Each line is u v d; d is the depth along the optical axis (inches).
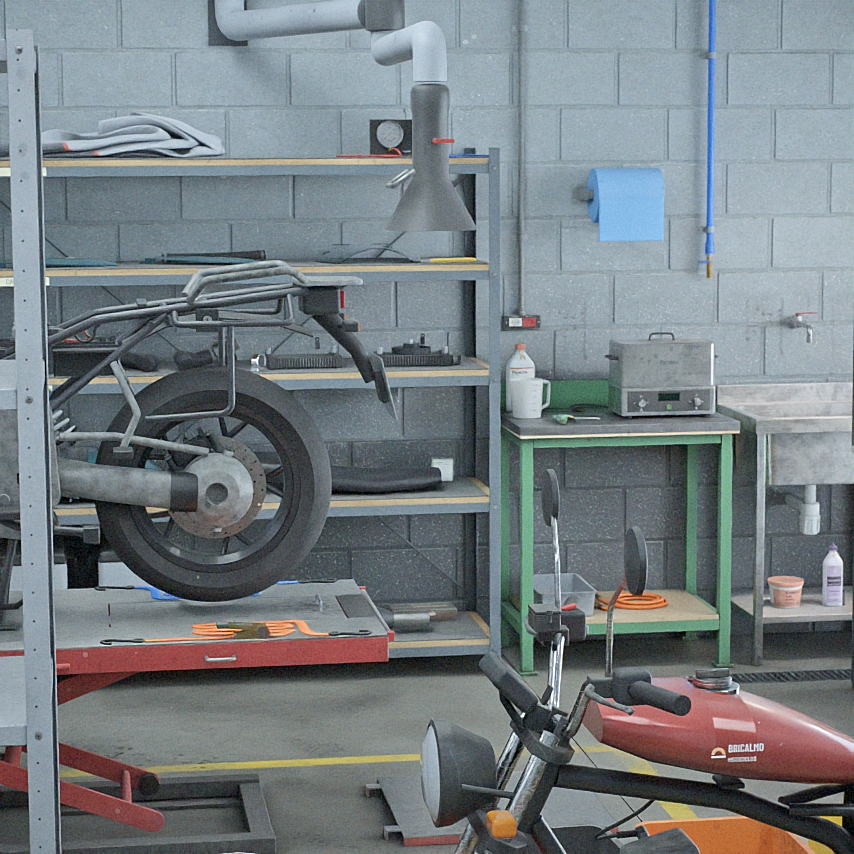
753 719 139.66
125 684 299.52
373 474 302.37
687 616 305.72
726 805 144.11
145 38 304.62
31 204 116.39
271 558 231.51
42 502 118.40
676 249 319.71
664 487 323.98
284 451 231.65
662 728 138.06
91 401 309.63
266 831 229.09
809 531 316.77
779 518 327.10
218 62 306.52
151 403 227.31
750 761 138.75
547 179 315.59
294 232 311.05
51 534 134.66
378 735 272.56
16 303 116.90
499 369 297.39
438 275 294.68
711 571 326.52
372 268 293.26
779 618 308.12
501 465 317.06
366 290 313.59
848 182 322.36
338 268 292.57
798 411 322.34
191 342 310.75
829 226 322.75
